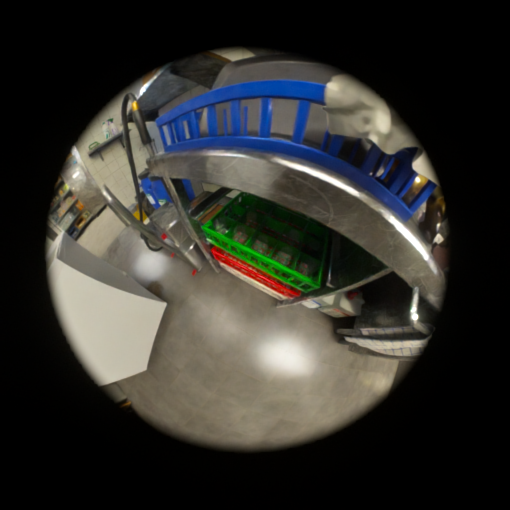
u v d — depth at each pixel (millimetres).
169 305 760
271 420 256
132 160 249
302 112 58
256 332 692
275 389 437
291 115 121
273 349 620
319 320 711
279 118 133
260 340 659
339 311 576
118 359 207
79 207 983
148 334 487
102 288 231
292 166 82
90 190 1079
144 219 1215
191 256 682
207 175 139
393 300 308
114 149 513
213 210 959
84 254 262
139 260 963
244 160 99
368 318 440
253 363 565
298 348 610
